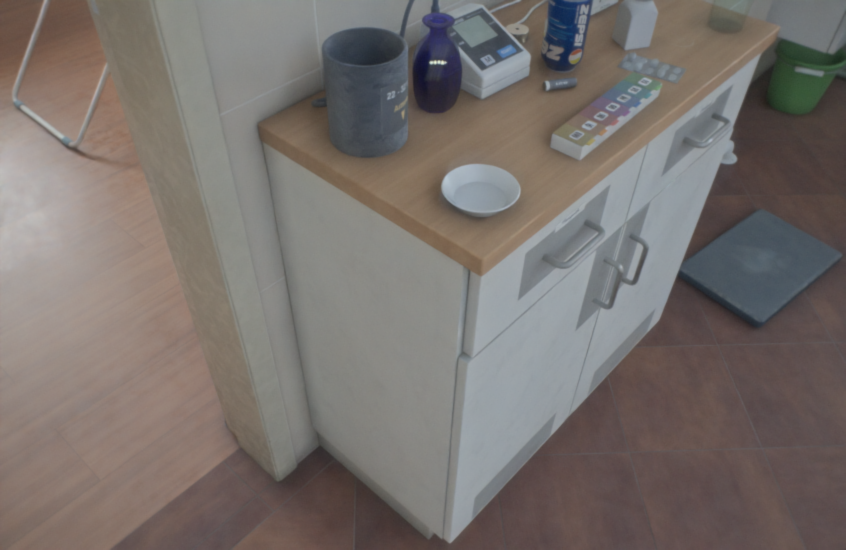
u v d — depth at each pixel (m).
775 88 2.581
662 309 1.729
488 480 1.329
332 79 0.859
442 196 0.871
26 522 1.454
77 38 2.888
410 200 0.865
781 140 2.474
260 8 0.889
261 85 0.952
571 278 1.092
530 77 1.075
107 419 1.630
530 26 1.193
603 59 1.119
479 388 1.034
